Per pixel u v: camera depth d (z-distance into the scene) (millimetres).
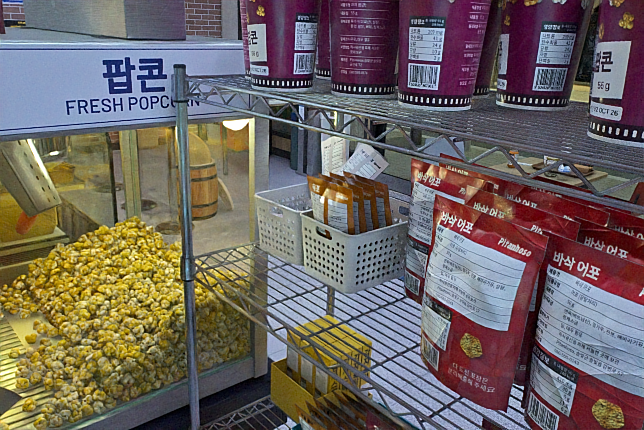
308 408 1010
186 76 890
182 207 956
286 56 767
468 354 632
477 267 613
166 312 1144
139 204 1611
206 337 1164
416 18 639
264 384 1255
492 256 606
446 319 654
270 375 1277
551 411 573
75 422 1010
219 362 1192
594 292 527
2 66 777
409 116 629
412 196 859
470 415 2578
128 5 891
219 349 1192
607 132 512
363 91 746
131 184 1619
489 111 681
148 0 909
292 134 6577
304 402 1111
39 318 1357
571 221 611
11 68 784
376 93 749
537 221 647
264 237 1042
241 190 5808
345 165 1072
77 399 1079
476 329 617
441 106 663
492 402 634
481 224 630
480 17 637
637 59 477
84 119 866
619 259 516
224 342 1175
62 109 842
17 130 810
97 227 1775
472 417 2565
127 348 1117
